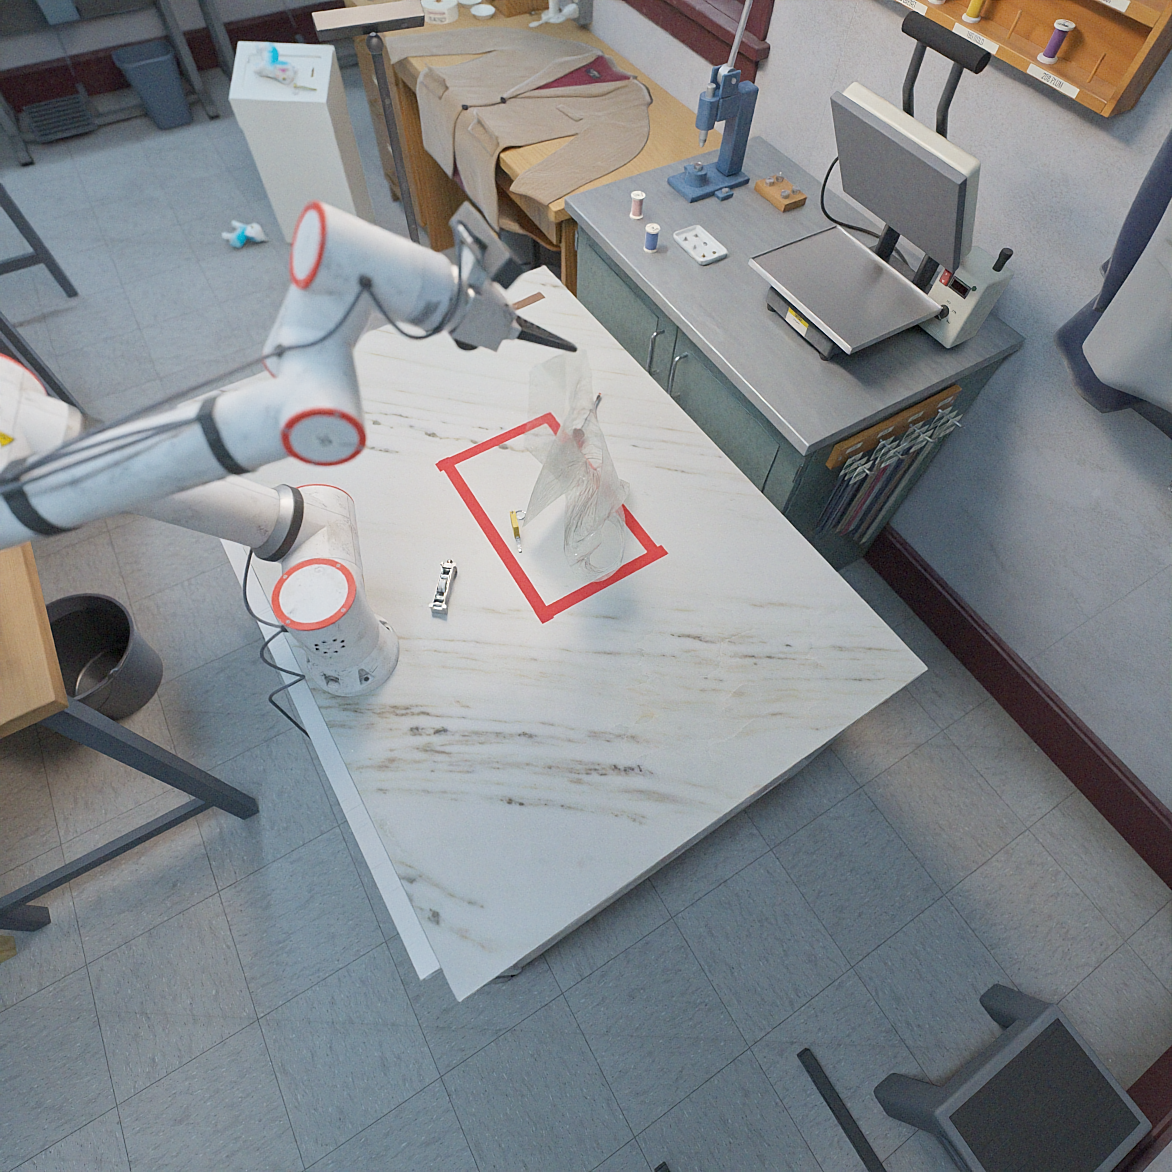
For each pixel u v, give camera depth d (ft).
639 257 4.924
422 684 3.640
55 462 2.064
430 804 3.330
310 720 3.537
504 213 7.026
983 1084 4.240
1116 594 4.854
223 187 10.057
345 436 2.163
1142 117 3.549
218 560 6.839
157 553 6.863
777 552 4.118
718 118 4.917
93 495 2.130
